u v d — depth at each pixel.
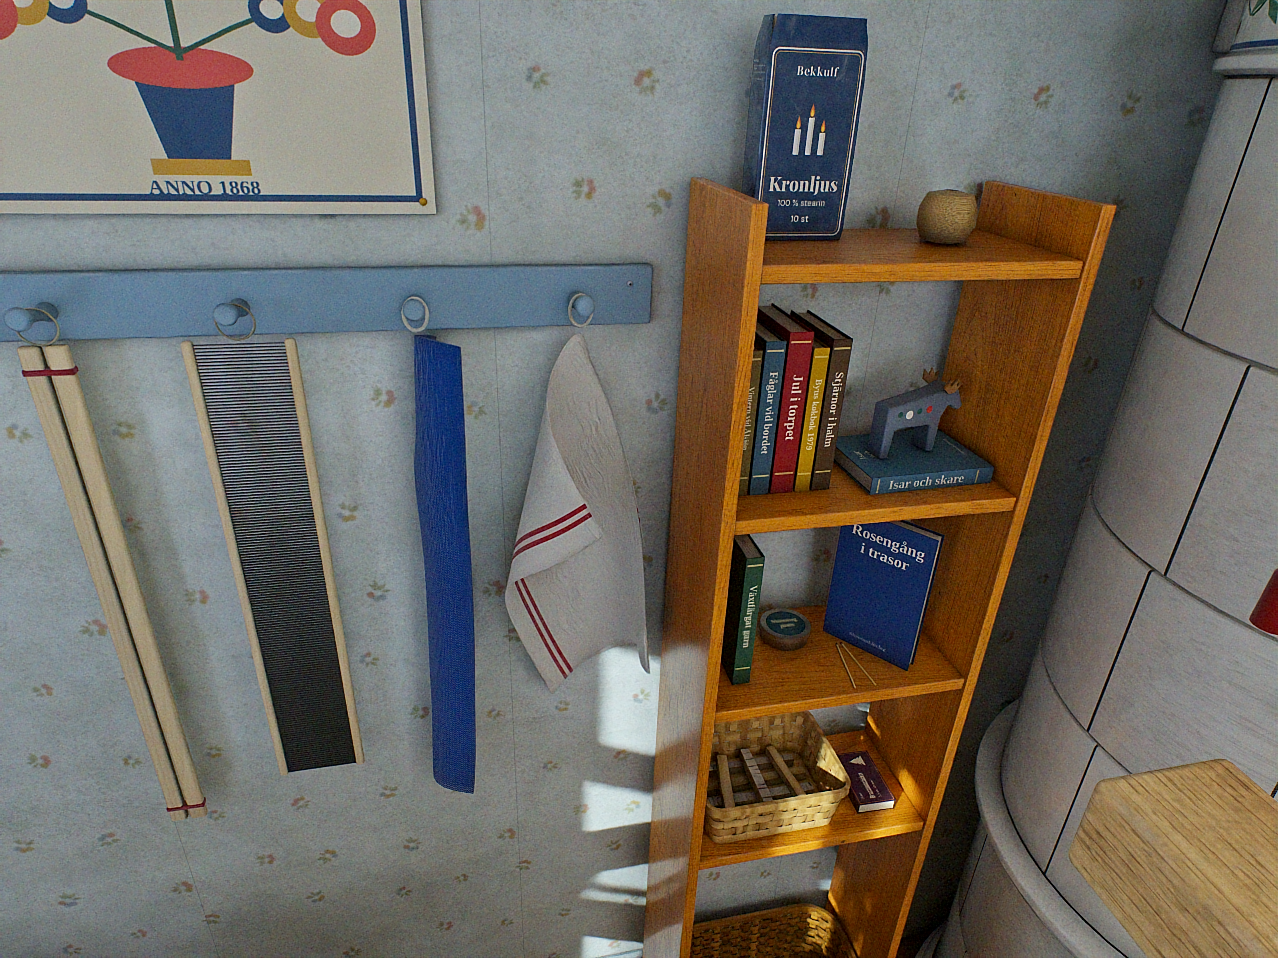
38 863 1.228
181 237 0.887
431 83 0.874
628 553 1.155
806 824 1.270
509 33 0.869
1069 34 1.006
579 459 1.090
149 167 0.840
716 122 0.959
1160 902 0.244
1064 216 0.917
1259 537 0.818
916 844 1.331
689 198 0.993
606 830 1.483
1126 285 1.196
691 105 0.944
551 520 0.975
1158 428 0.929
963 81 1.003
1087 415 1.292
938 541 1.073
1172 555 0.914
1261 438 0.803
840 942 1.620
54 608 1.049
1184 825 0.250
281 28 0.812
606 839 1.494
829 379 0.956
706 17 0.905
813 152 0.896
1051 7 0.986
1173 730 0.937
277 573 1.040
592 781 1.416
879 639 1.188
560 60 0.892
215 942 1.388
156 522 1.027
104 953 1.342
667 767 1.301
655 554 1.225
